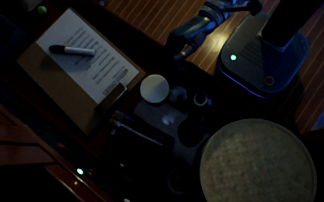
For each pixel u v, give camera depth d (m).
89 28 0.698
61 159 0.317
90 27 0.701
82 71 0.677
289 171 0.427
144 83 0.628
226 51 1.325
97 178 0.508
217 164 0.444
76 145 0.613
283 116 1.454
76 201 0.257
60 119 0.662
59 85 0.677
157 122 0.628
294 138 0.434
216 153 0.448
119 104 0.650
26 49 0.713
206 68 1.569
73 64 0.684
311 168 0.423
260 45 1.308
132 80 0.654
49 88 0.679
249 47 1.313
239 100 0.600
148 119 0.632
